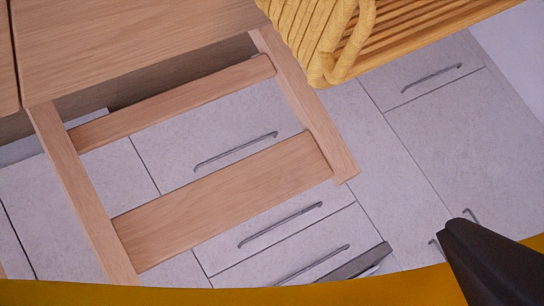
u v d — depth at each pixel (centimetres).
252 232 210.7
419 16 67.2
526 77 264.6
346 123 240.3
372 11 45.0
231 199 95.2
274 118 233.0
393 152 239.8
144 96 233.2
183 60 226.4
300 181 99.4
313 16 53.9
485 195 241.9
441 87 260.9
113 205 202.5
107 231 86.9
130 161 210.9
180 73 233.3
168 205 92.1
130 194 205.7
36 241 191.0
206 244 204.7
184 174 213.8
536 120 267.0
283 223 211.0
